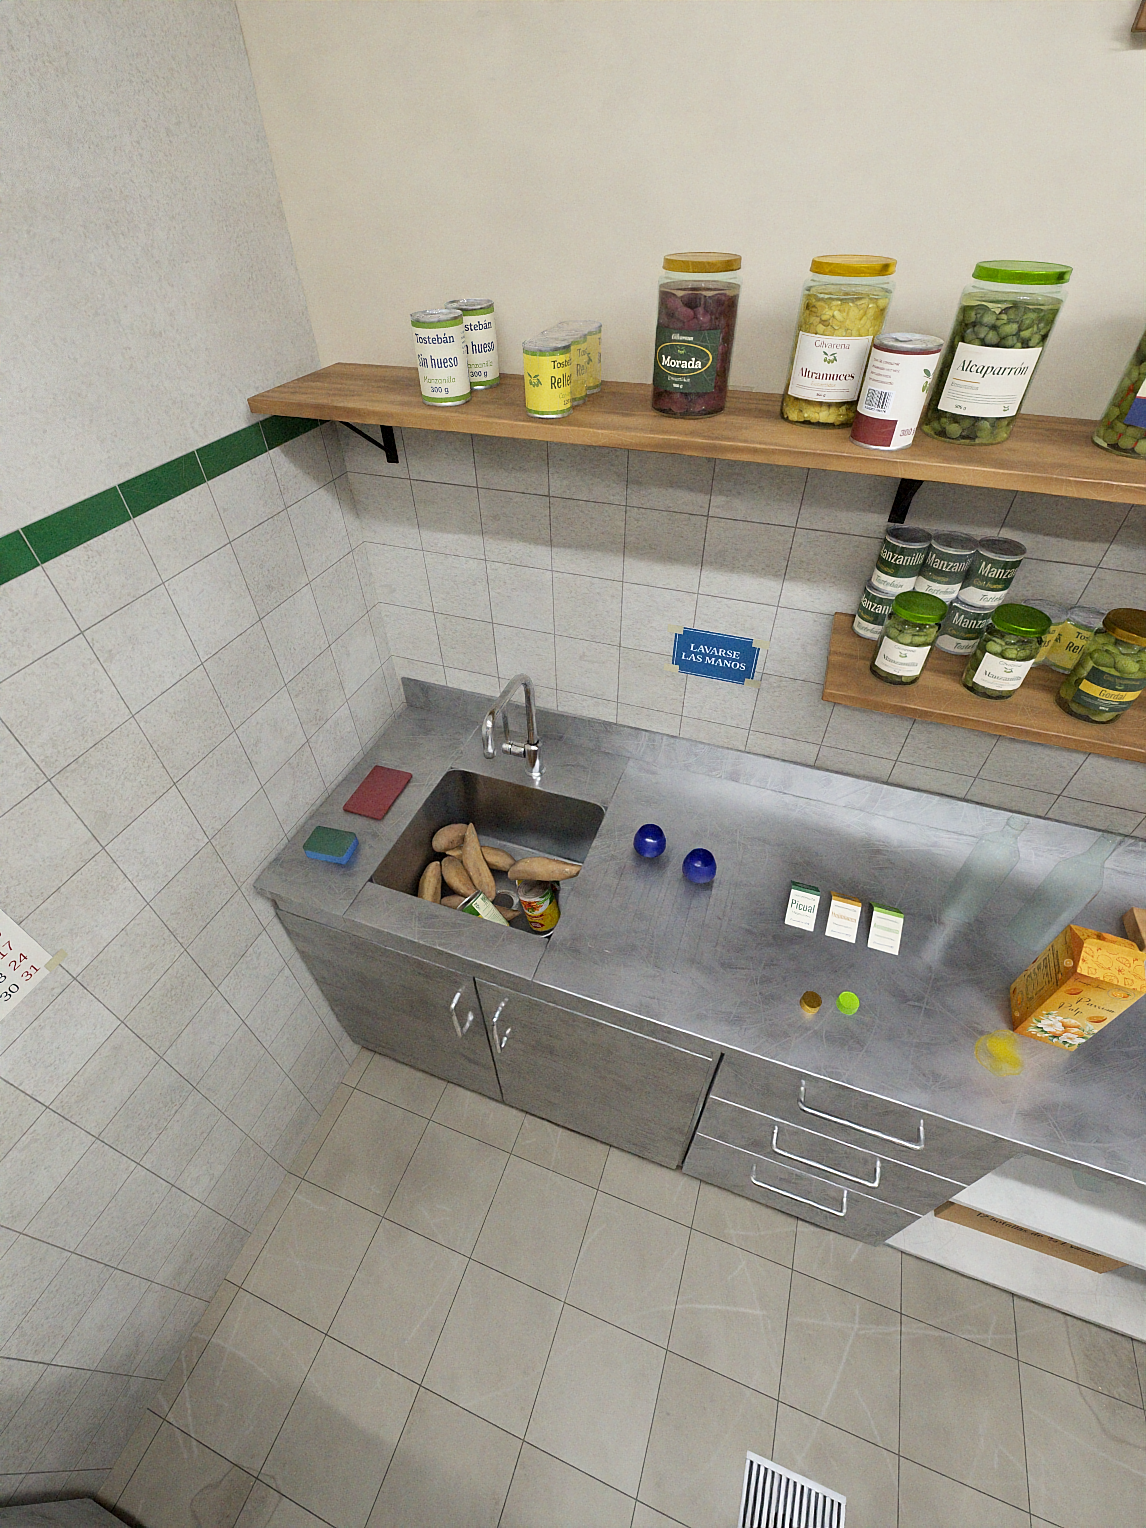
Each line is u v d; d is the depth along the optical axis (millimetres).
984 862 1327
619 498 1173
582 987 1148
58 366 797
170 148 858
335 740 1508
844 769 1392
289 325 1113
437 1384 1430
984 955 1176
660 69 793
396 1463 1341
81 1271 1150
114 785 1002
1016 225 775
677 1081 1264
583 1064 1372
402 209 991
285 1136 1690
